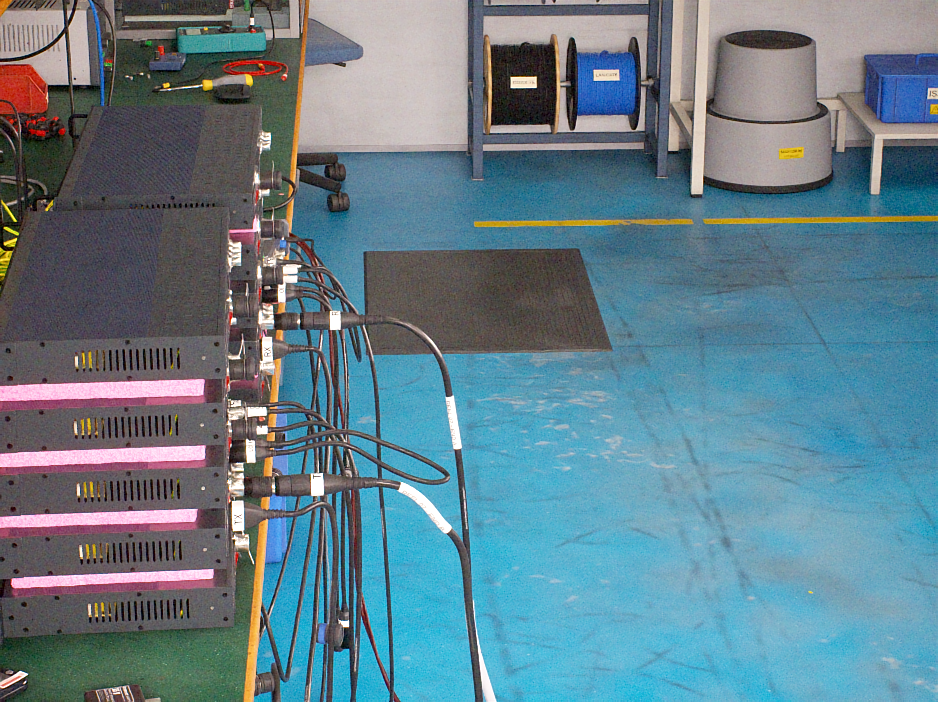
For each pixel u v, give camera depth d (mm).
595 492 4261
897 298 5366
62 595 2174
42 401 2126
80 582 2192
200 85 4361
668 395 4749
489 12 6469
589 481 4311
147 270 2298
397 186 6293
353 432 2462
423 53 6557
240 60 4629
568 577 3910
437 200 6160
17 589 2183
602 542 4047
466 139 6654
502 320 5197
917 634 3708
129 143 2796
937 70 6268
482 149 6327
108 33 4431
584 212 6052
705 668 3594
